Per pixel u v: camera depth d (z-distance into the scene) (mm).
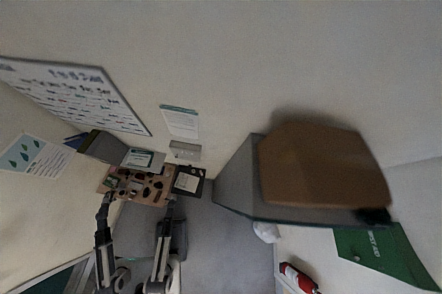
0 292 578
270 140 433
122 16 243
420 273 470
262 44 263
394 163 654
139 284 687
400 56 218
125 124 717
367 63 247
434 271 465
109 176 1328
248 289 1443
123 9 231
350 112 385
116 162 1003
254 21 227
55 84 461
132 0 217
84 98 530
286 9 202
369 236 651
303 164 286
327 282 895
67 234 961
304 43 244
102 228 707
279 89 362
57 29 271
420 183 554
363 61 246
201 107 495
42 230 759
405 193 604
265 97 398
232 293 1407
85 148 772
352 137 362
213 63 322
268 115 475
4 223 563
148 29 265
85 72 388
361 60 245
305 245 1223
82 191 1096
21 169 626
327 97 353
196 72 354
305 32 227
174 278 735
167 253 734
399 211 612
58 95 533
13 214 598
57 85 466
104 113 633
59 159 856
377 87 289
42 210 758
